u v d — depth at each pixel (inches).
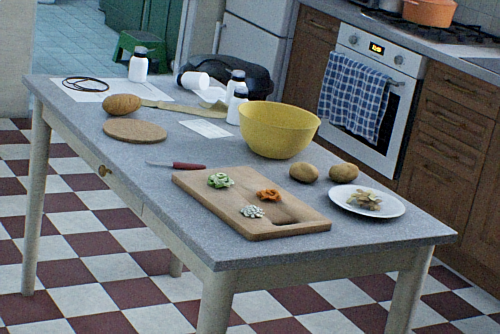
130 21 259.89
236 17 196.41
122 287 126.59
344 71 161.98
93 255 134.25
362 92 158.41
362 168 166.37
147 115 103.32
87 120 97.94
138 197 82.80
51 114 107.14
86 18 287.56
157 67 245.08
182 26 201.96
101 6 277.51
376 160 160.30
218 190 83.14
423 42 150.53
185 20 200.86
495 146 138.42
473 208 143.02
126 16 262.08
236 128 104.54
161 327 118.32
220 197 81.61
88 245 137.06
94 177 163.07
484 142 140.31
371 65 160.14
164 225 82.58
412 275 86.78
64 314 117.17
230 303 75.53
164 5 241.85
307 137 95.17
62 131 104.23
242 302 128.54
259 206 81.20
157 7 246.21
